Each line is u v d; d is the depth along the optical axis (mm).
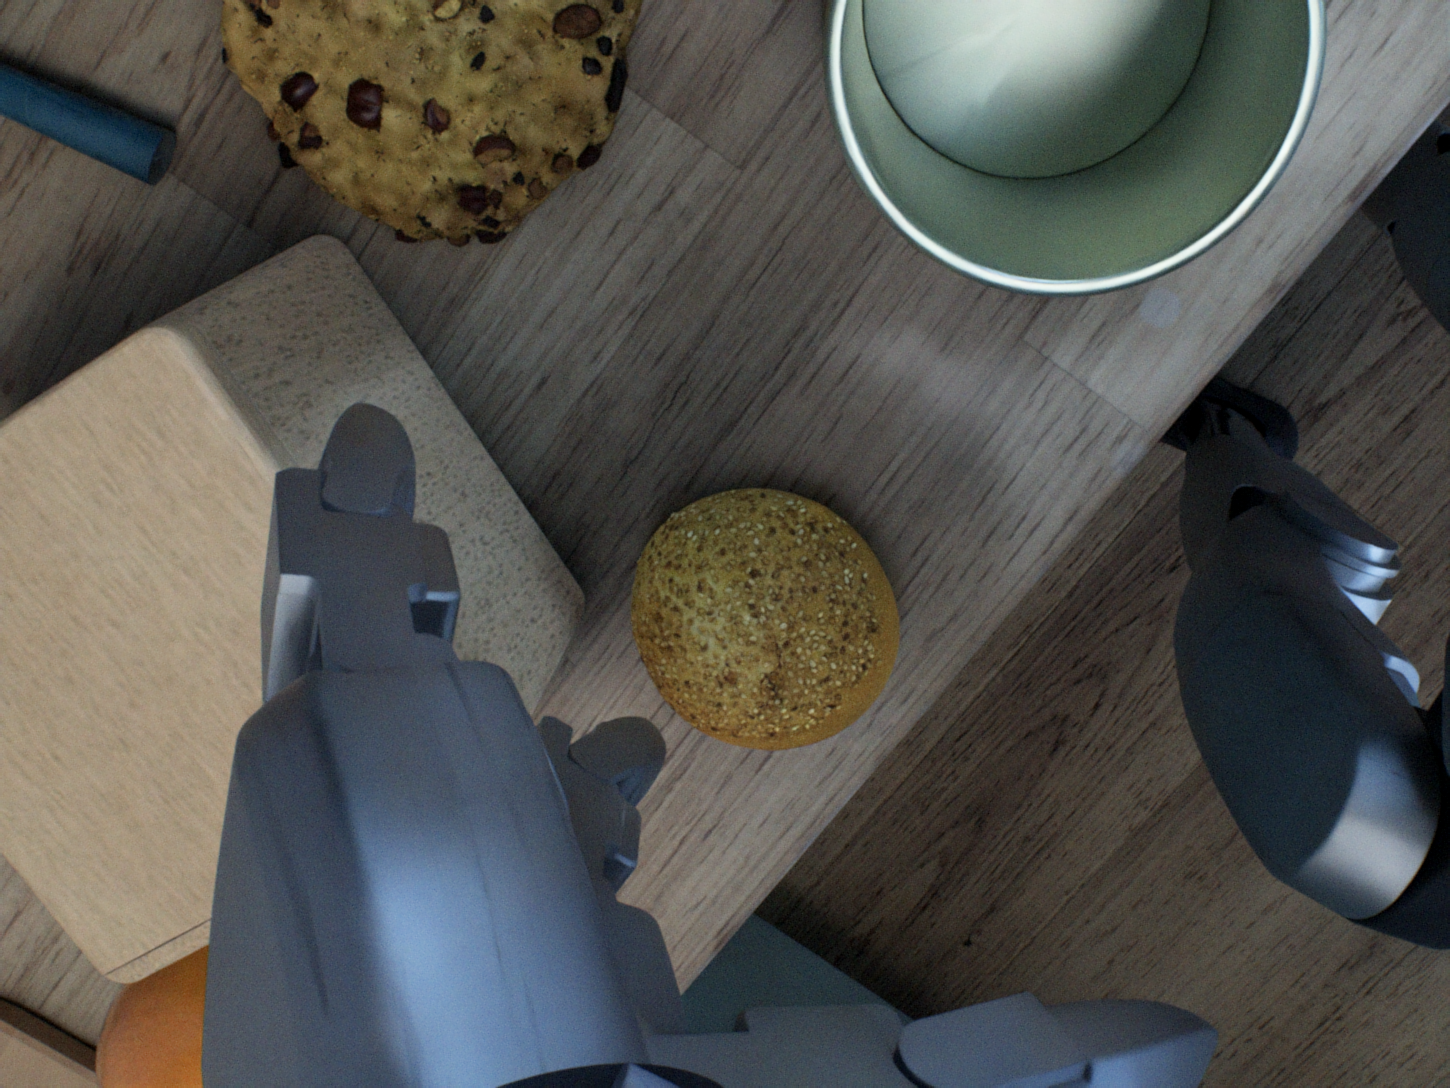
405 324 463
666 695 465
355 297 441
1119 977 1563
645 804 506
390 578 252
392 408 429
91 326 473
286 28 427
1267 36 324
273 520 270
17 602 382
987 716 1487
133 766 393
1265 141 301
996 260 312
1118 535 1416
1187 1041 247
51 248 466
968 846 1533
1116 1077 238
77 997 555
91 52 446
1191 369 443
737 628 443
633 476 471
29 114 438
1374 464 1371
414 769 210
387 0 418
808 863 1558
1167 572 1422
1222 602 862
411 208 441
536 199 438
